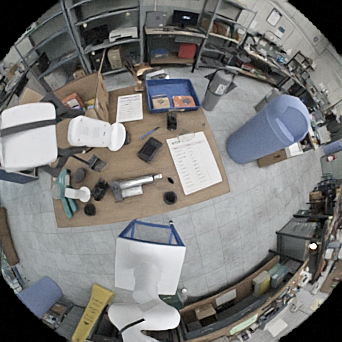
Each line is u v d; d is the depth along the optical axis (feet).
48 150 0.384
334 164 4.866
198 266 3.663
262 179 4.835
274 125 2.348
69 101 1.441
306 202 5.181
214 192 1.869
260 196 4.633
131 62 3.813
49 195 3.372
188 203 1.780
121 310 0.587
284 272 2.476
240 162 4.635
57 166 0.471
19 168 0.237
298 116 1.750
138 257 1.731
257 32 3.198
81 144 0.623
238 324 1.049
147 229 3.788
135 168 1.786
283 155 3.438
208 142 2.033
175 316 0.619
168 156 1.894
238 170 4.725
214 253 3.853
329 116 3.022
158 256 1.785
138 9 1.723
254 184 4.708
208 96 4.413
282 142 2.412
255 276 3.127
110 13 1.506
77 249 3.131
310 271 1.713
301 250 2.554
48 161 0.392
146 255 1.761
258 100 6.198
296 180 5.318
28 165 0.282
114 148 0.920
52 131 0.396
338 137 5.752
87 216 1.514
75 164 1.650
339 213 1.701
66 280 2.491
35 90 2.558
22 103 0.688
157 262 1.753
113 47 3.651
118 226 3.664
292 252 3.060
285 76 5.093
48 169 0.416
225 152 4.811
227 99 5.605
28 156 0.276
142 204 1.689
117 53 3.753
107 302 2.385
